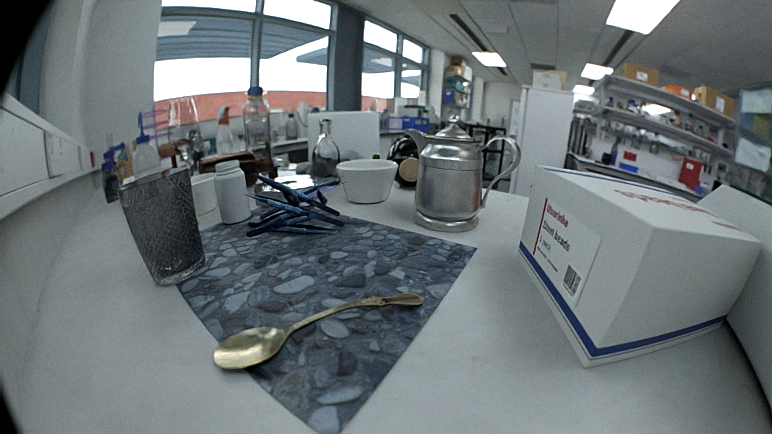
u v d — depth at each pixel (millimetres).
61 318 76
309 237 282
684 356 132
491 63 5254
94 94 521
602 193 141
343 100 3326
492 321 180
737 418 67
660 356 137
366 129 1401
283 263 228
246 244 256
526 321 180
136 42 639
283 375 123
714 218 142
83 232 243
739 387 87
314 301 185
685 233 95
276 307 173
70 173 210
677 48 1673
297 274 214
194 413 85
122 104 769
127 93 771
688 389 105
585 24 2170
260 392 111
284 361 132
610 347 130
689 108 1533
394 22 3063
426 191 308
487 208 415
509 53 4222
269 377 119
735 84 1492
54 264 128
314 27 2309
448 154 283
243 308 166
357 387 124
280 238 275
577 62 3789
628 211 111
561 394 123
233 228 293
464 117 8123
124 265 183
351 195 391
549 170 200
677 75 2532
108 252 200
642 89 1664
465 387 130
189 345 124
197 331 137
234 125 1689
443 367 143
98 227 271
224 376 113
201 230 286
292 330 140
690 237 96
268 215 323
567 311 167
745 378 91
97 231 254
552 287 191
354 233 298
